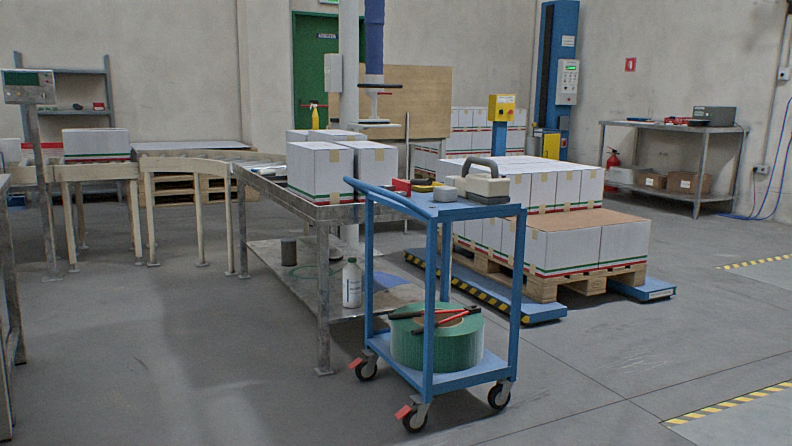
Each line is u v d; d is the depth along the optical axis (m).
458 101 8.470
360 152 2.807
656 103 7.060
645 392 2.557
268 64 6.709
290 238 3.440
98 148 4.052
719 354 2.942
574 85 7.870
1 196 2.239
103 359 2.778
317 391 2.515
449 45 8.224
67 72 5.949
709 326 3.290
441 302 2.629
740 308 3.573
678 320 3.367
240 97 7.101
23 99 3.566
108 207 6.136
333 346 2.951
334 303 2.851
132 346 2.918
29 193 6.329
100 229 5.217
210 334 3.070
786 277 4.190
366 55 3.897
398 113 4.978
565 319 3.350
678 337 3.135
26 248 4.591
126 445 2.125
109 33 6.361
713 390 2.587
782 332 3.228
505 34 8.598
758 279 4.134
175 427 2.239
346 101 4.301
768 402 2.498
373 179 2.862
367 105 4.838
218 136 7.077
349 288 2.769
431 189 2.492
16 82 3.534
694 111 6.178
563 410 2.401
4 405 2.109
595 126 7.926
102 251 4.542
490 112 4.638
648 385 2.618
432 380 2.165
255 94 6.711
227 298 3.589
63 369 2.677
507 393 2.386
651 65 7.077
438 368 2.298
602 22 7.674
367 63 3.899
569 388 2.578
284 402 2.424
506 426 2.280
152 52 6.581
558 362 2.821
